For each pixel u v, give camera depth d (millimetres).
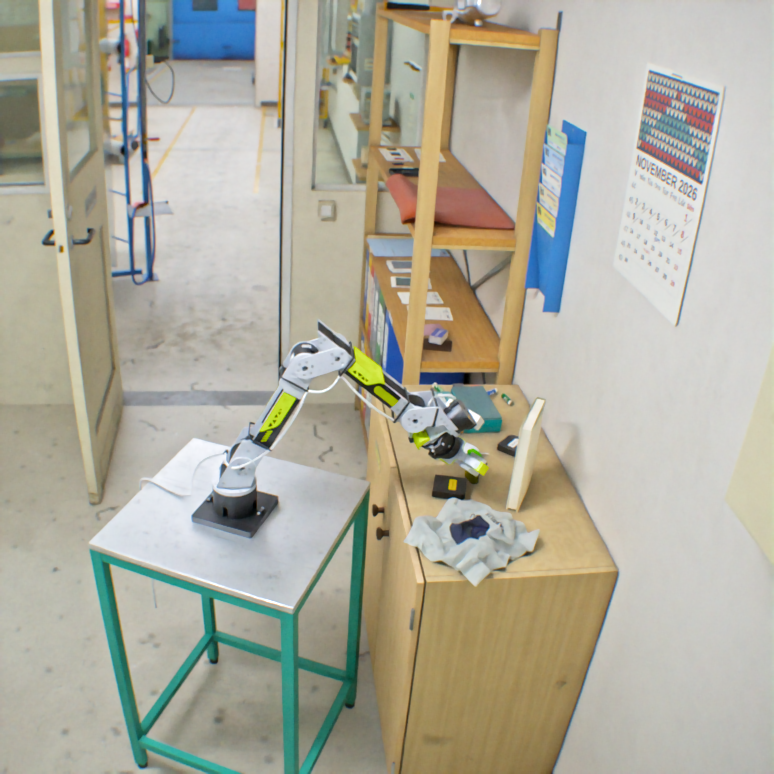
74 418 3483
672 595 1363
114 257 5324
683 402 1339
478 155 2708
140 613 2476
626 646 1545
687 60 1269
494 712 1767
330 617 2527
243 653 2364
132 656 2312
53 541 2744
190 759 1862
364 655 2391
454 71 2994
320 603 2581
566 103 1859
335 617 2529
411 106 4012
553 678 1731
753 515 986
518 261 2161
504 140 2392
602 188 1670
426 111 1937
